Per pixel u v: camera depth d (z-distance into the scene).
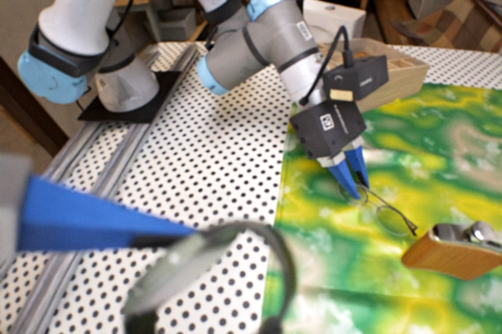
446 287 0.310
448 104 0.519
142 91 0.521
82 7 0.287
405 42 1.726
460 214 0.369
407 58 0.520
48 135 1.375
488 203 0.375
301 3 0.597
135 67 0.502
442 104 0.520
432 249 0.270
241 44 0.330
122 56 0.471
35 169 1.622
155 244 0.099
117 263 0.366
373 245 0.351
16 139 1.840
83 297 0.338
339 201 0.401
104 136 0.540
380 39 2.299
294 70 0.319
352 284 0.325
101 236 0.086
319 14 1.089
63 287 0.340
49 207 0.074
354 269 0.336
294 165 0.451
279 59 0.324
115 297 0.336
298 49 0.311
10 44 1.114
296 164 0.452
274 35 0.312
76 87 0.352
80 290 0.344
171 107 0.581
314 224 0.381
